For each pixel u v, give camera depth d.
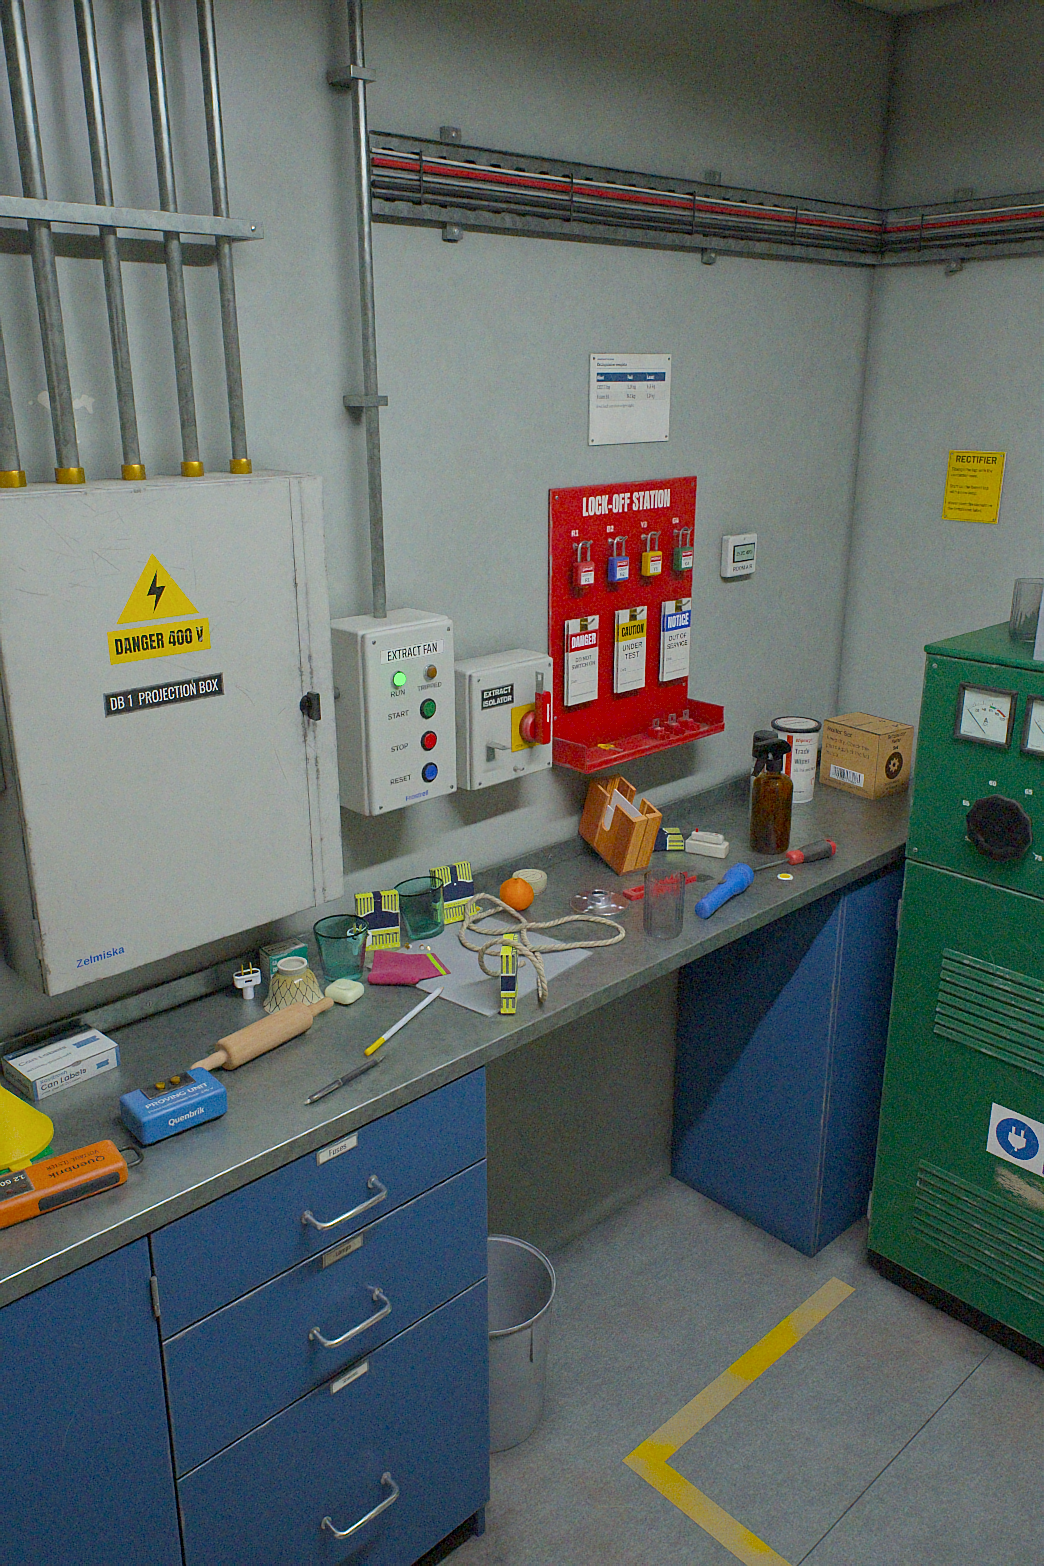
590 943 1.932
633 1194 2.720
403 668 1.776
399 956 1.883
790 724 2.564
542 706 1.981
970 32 2.317
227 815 1.608
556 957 1.897
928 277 2.472
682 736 2.298
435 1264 1.695
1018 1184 2.182
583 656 2.167
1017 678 1.978
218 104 1.466
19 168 1.382
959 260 2.408
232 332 1.542
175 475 1.568
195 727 1.545
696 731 2.325
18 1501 1.314
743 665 2.551
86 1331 1.323
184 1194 1.365
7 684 1.371
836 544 2.687
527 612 2.084
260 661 1.589
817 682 2.762
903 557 2.642
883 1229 2.424
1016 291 2.354
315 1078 1.581
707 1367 2.267
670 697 2.398
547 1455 2.086
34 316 1.428
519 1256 2.198
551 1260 2.537
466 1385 1.806
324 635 1.648
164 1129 1.445
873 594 2.713
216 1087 1.486
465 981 1.823
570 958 1.893
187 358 1.509
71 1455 1.347
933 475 2.553
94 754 1.460
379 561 1.785
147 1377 1.394
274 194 1.598
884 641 2.719
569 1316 2.388
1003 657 1.986
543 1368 2.108
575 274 1.985
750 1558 1.909
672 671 2.351
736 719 2.579
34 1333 1.279
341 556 1.796
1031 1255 2.195
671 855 2.307
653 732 2.322
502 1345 2.004
